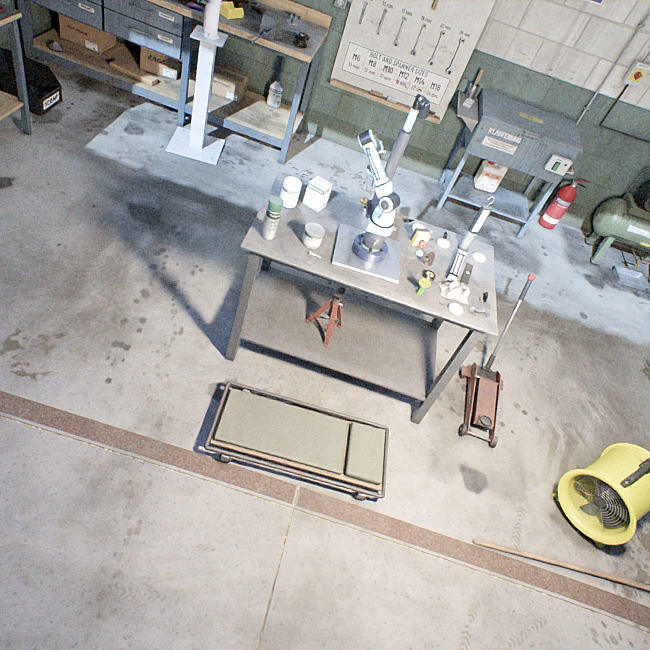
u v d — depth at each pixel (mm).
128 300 3209
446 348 3662
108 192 3820
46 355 2819
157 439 2664
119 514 2385
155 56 4635
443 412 3270
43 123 4154
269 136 4564
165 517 2426
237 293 3487
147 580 2241
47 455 2476
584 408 3621
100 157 4064
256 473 2679
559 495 2941
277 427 2769
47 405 2637
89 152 4068
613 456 2929
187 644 2131
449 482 2946
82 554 2244
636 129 4642
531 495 3034
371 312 3382
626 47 4251
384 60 4625
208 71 4046
